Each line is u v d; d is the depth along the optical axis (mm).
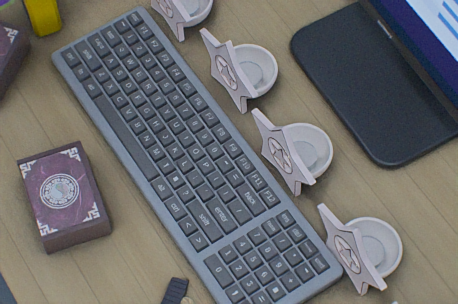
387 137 1141
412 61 1063
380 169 1134
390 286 1064
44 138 1161
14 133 1165
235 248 1071
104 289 1067
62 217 1071
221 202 1098
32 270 1079
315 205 1113
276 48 1219
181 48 1221
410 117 1154
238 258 1066
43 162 1105
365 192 1120
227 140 1133
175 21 1197
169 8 1189
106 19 1245
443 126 1147
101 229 1082
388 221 1102
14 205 1118
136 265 1080
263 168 1115
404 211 1108
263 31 1232
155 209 1100
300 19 1241
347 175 1131
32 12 1182
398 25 1056
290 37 1227
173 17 1195
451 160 1139
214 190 1105
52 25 1217
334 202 1114
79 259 1084
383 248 1063
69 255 1087
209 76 1200
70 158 1107
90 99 1171
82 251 1089
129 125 1147
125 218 1108
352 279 1058
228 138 1131
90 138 1160
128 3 1257
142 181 1116
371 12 1098
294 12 1246
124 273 1076
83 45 1200
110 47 1203
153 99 1158
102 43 1200
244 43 1224
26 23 1243
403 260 1079
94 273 1076
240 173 1113
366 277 1013
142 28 1207
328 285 1056
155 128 1140
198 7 1223
